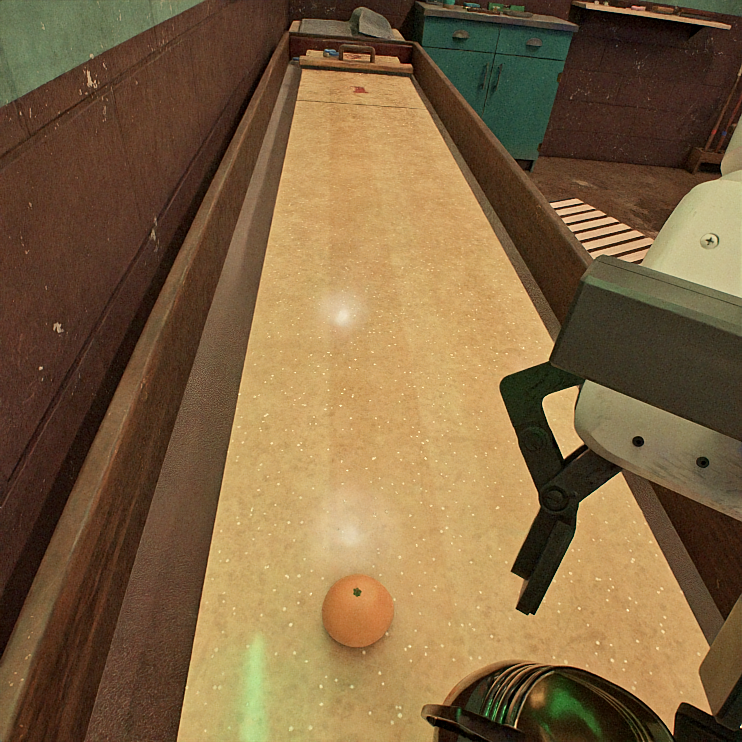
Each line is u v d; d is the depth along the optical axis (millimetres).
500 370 611
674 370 116
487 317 695
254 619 370
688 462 155
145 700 380
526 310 717
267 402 539
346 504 452
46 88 424
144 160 674
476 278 772
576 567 422
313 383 567
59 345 464
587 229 1728
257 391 550
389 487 469
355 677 346
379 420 533
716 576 478
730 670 162
